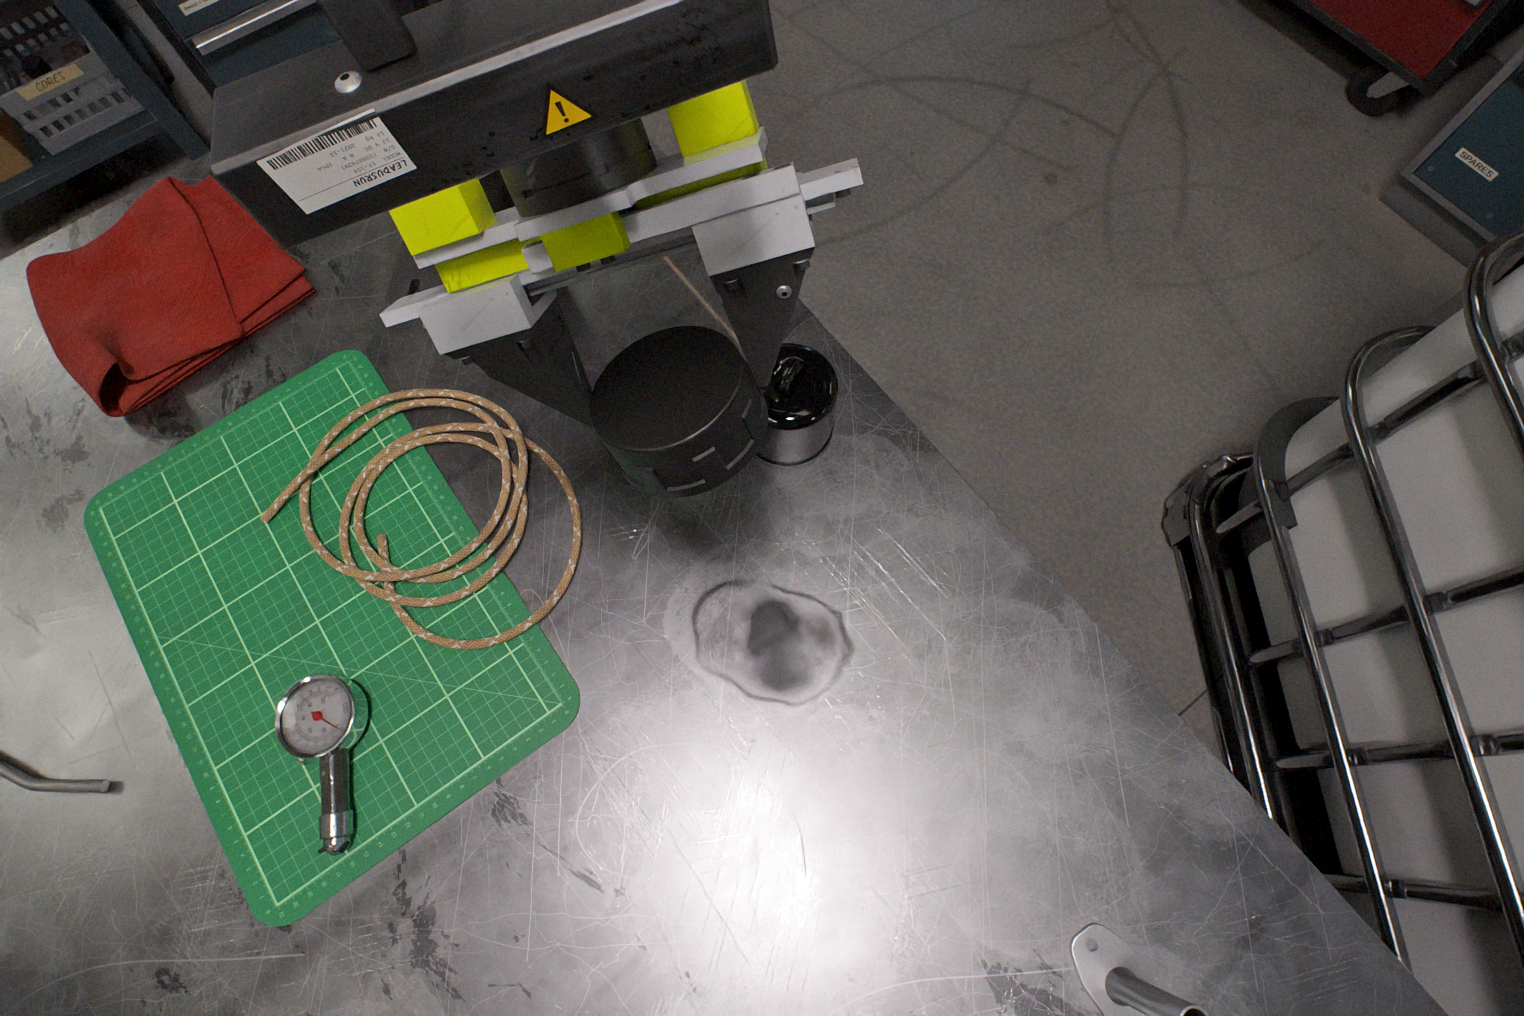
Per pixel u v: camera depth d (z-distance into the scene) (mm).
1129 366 1661
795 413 542
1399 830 999
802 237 300
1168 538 1518
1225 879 496
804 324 655
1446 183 1660
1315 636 1116
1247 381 1645
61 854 507
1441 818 931
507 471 596
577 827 512
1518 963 831
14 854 507
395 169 178
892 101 1951
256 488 601
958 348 1682
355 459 610
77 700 545
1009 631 558
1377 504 976
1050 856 503
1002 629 558
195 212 694
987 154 1883
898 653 553
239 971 482
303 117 167
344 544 577
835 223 1809
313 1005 475
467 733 532
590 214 288
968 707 538
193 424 627
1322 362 1661
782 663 550
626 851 507
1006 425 1613
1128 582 1487
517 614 563
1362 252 1768
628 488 602
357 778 522
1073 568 1498
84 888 499
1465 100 1944
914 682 545
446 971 481
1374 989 471
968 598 567
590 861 505
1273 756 1250
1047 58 2004
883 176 1860
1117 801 515
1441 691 888
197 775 523
